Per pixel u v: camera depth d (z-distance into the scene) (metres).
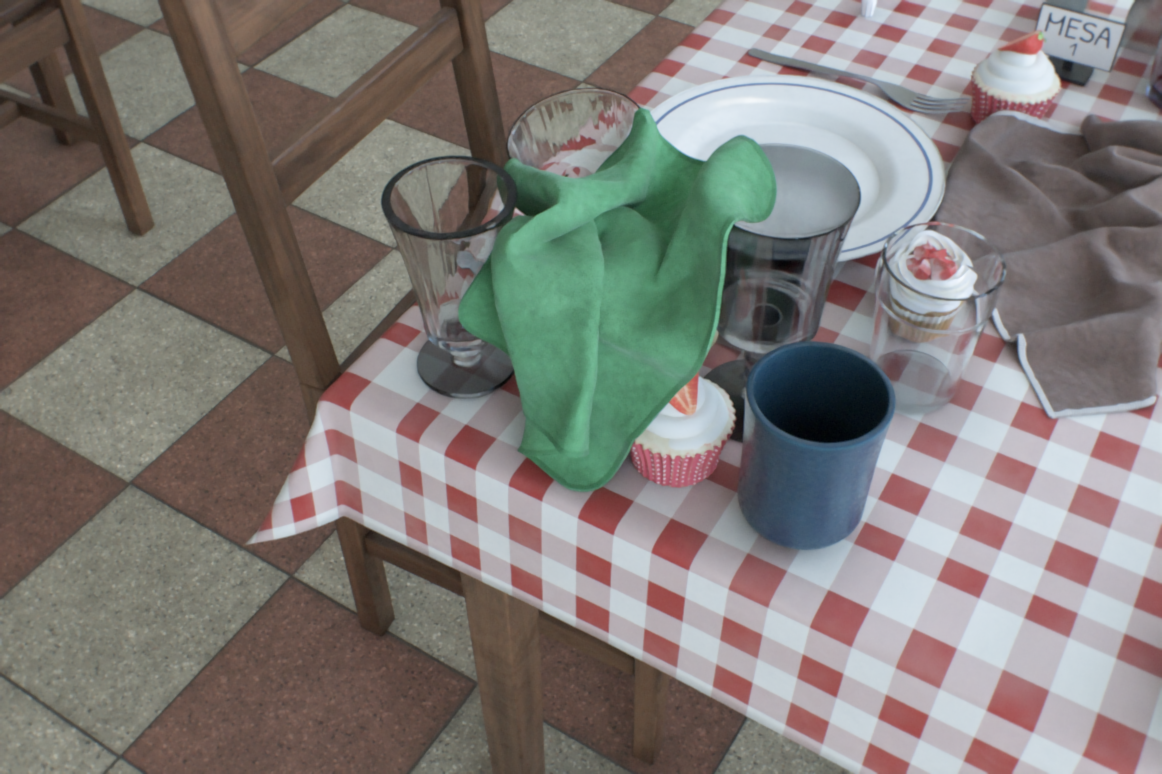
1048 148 0.974
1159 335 0.802
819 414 0.710
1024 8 1.130
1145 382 0.785
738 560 0.703
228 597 1.585
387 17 2.601
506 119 2.332
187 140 2.295
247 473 1.730
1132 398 0.783
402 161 2.242
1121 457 0.754
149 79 2.442
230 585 1.598
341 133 1.152
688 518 0.725
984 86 0.971
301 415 1.806
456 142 2.282
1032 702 0.639
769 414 0.703
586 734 1.446
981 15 1.123
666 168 0.775
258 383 1.852
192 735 1.450
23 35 1.752
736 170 0.679
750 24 1.116
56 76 2.196
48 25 1.784
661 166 0.775
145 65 2.479
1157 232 0.851
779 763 1.418
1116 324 0.808
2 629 1.555
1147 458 0.753
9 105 2.027
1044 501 0.731
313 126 1.120
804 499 0.658
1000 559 0.702
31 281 2.021
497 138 1.383
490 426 0.777
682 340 0.668
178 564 1.622
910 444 0.763
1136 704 0.637
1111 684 0.646
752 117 0.993
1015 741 0.643
